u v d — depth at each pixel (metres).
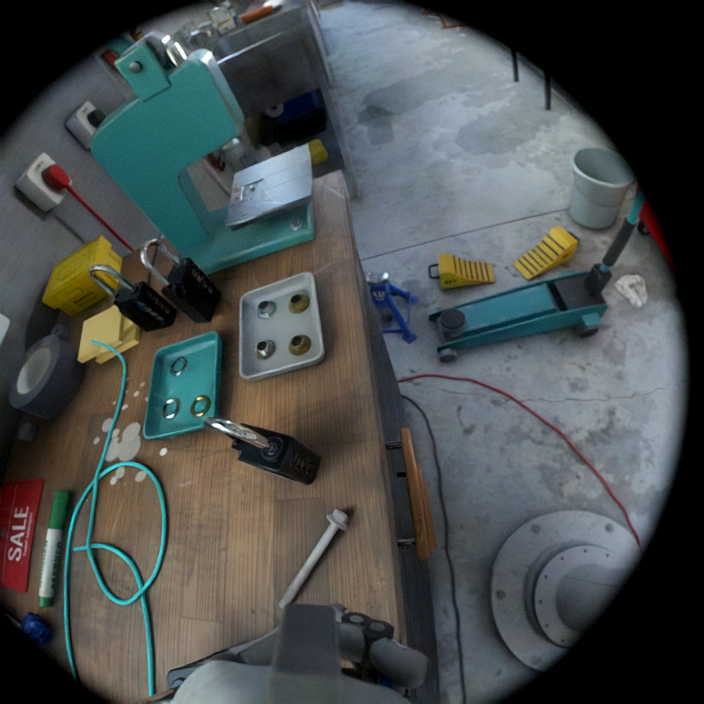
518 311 1.125
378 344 0.679
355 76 2.667
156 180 0.386
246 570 0.275
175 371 0.406
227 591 0.272
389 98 2.291
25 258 0.556
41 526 0.384
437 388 1.242
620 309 1.101
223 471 0.326
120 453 0.386
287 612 0.082
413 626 0.418
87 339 0.470
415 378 1.290
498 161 1.633
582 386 1.053
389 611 0.226
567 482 0.954
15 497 0.423
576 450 0.974
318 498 0.281
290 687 0.057
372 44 2.941
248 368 0.362
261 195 0.410
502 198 1.517
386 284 1.258
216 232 0.485
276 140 2.027
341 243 0.406
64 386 0.454
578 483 0.940
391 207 1.751
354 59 2.872
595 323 1.033
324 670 0.059
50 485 0.409
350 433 0.296
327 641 0.069
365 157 2.039
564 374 1.092
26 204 0.564
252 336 0.385
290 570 0.263
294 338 0.353
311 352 0.345
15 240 0.539
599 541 0.816
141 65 0.269
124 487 0.362
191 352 0.411
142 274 0.546
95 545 0.336
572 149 1.495
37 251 0.581
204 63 0.280
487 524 0.992
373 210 1.790
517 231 1.408
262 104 1.456
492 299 1.189
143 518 0.335
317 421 0.313
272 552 0.275
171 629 0.273
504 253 1.384
